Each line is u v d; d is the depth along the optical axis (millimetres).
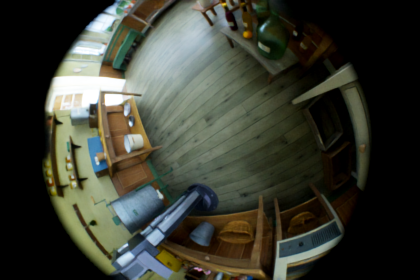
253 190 890
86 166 671
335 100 335
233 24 364
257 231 473
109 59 1247
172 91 1111
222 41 703
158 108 1281
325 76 332
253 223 739
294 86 542
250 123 799
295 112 593
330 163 376
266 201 837
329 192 443
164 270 252
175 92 1093
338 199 294
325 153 446
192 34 809
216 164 1029
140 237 435
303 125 576
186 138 1142
